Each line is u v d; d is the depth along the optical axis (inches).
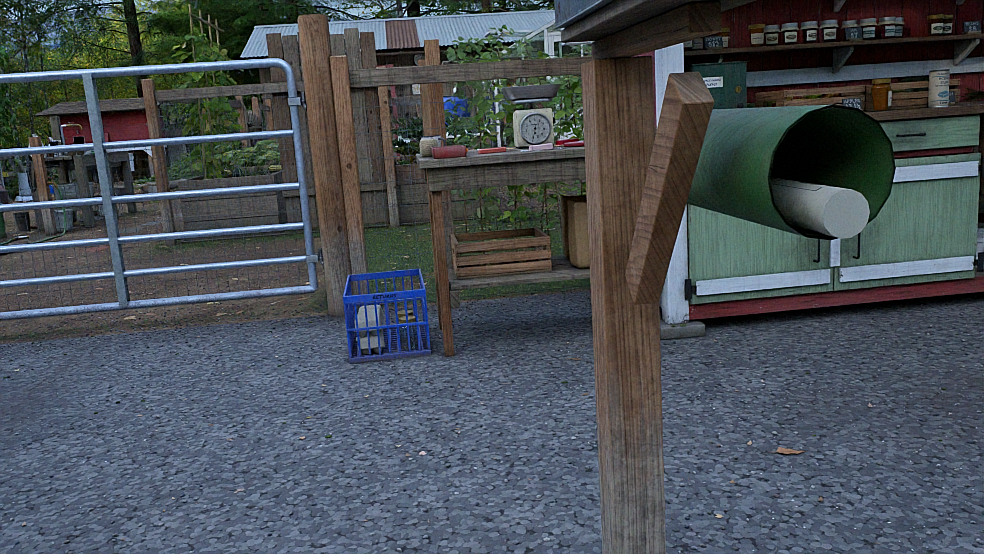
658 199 39.65
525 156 121.84
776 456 84.44
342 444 95.44
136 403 115.36
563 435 93.67
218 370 128.76
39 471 93.56
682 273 129.08
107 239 153.87
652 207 40.73
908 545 66.38
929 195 130.73
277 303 175.61
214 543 74.36
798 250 129.81
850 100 128.32
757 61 148.93
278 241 273.44
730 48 139.44
